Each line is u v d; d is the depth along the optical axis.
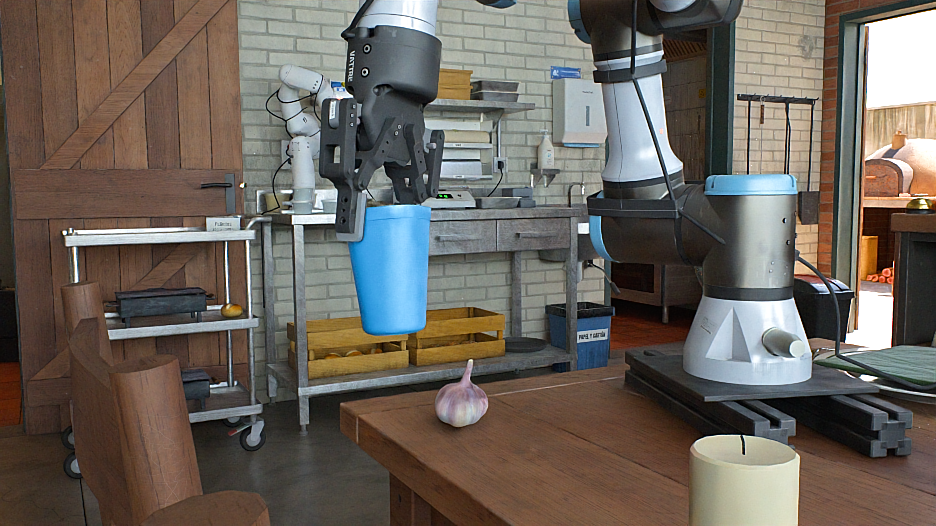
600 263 4.621
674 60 6.435
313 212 3.393
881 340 5.179
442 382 4.161
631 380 0.971
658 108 0.861
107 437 0.395
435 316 3.988
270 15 3.645
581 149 4.495
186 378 3.049
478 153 4.190
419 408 0.889
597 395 0.938
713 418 0.776
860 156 5.388
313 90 3.354
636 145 0.865
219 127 3.427
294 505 2.549
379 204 3.501
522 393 0.950
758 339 0.791
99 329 0.624
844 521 0.578
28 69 3.169
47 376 3.271
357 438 0.871
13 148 3.175
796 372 0.794
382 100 0.622
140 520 0.328
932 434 0.779
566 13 4.377
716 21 0.773
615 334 5.487
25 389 3.262
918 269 2.704
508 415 0.858
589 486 0.651
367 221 0.619
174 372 0.329
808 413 0.802
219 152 3.436
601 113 4.378
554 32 4.355
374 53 0.613
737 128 5.033
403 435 0.791
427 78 0.626
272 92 3.677
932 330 2.766
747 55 5.020
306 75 3.345
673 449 0.741
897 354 1.013
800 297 4.221
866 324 5.799
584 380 1.012
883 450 0.710
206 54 3.385
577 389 0.967
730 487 0.438
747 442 0.479
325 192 3.807
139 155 3.331
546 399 0.922
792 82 5.221
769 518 0.435
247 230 2.971
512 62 4.247
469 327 3.724
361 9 0.618
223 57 3.409
